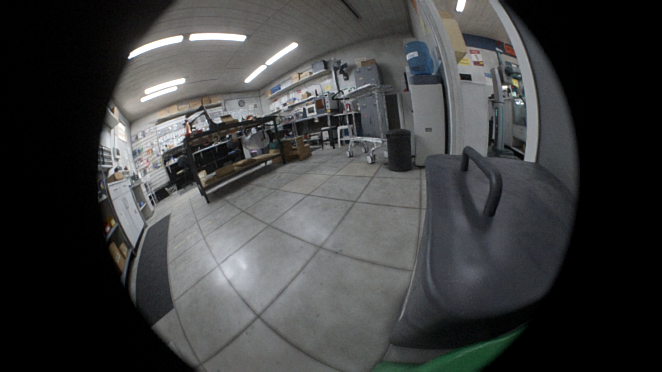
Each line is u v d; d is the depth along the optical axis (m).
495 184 0.065
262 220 0.965
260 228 0.875
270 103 4.888
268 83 4.513
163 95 1.372
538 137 0.090
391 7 1.237
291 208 1.079
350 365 0.162
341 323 0.316
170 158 2.347
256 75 3.452
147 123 1.363
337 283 0.477
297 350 0.215
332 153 2.683
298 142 2.502
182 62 1.021
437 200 0.111
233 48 1.654
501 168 0.127
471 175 0.135
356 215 0.883
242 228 0.885
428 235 0.082
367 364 0.159
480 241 0.058
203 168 3.431
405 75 1.362
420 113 1.199
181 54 0.814
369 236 0.697
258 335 0.245
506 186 0.091
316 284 0.481
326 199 1.132
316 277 0.513
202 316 0.225
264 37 1.750
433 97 1.068
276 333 0.269
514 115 0.965
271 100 4.804
